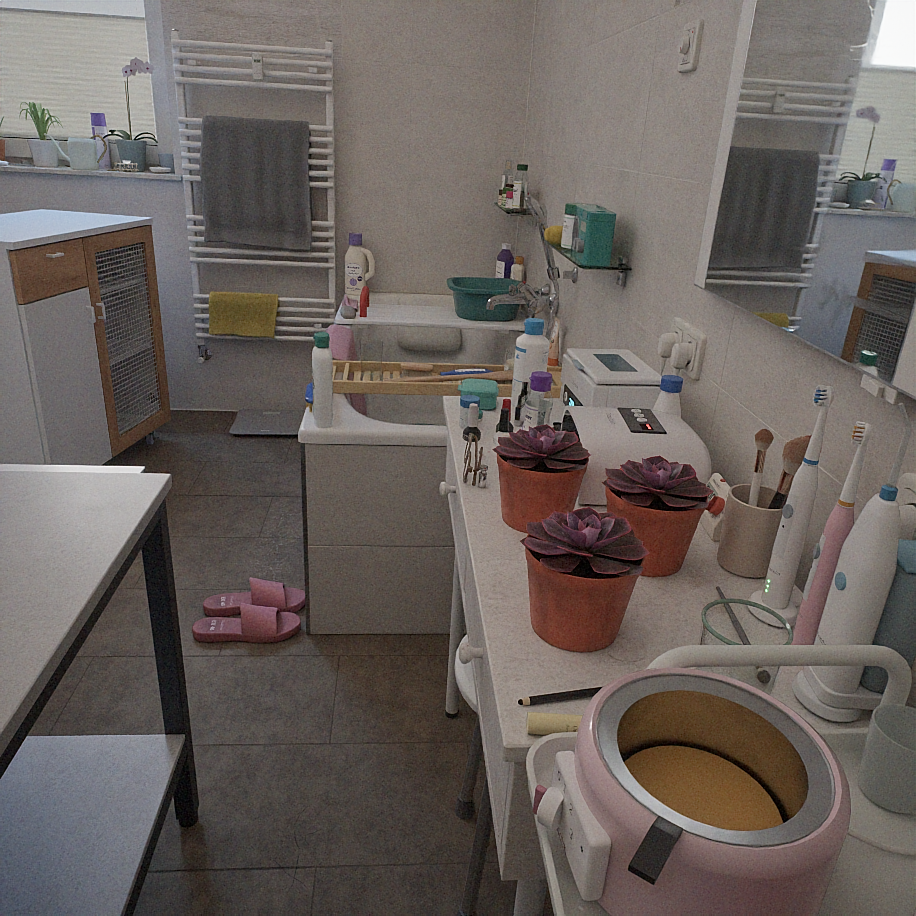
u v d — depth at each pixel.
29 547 0.962
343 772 1.565
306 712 1.719
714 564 0.930
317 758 1.596
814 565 0.738
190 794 1.391
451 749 1.639
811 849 0.406
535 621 0.772
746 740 0.517
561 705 0.683
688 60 1.354
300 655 1.904
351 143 3.073
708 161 1.284
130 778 1.238
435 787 1.542
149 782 1.232
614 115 1.846
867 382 0.798
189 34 2.888
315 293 3.301
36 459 2.381
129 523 1.033
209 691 1.766
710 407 1.256
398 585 1.942
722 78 1.235
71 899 1.042
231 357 3.386
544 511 0.955
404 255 3.265
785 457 0.836
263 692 1.772
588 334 2.050
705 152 1.297
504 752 0.638
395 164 3.117
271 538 2.433
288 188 3.016
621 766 0.456
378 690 1.800
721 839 0.409
